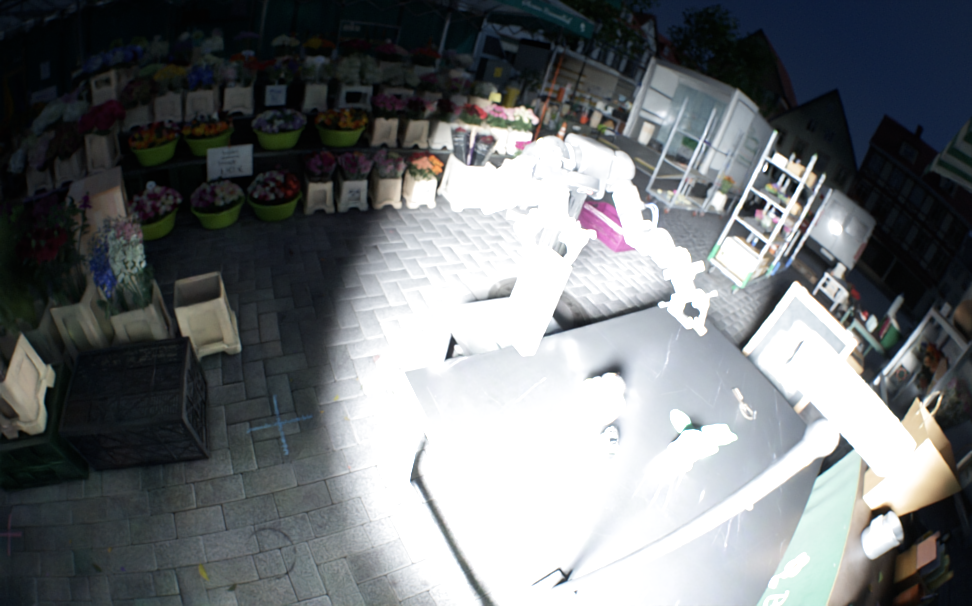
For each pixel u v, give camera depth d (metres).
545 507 0.614
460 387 0.789
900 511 0.470
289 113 2.380
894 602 0.301
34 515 0.448
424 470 1.374
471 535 1.205
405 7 5.076
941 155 0.672
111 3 2.075
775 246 5.883
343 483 1.227
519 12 5.061
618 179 1.069
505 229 3.209
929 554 0.294
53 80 2.018
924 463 0.416
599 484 0.676
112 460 0.808
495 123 3.524
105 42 2.417
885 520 0.442
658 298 3.031
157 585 0.623
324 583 0.909
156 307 1.184
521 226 0.641
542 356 0.934
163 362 1.008
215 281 1.423
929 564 0.282
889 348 2.106
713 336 1.264
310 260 2.181
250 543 0.912
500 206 0.817
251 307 1.739
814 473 0.803
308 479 1.186
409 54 5.439
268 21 4.064
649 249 0.965
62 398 0.708
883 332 2.311
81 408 0.709
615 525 0.607
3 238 0.501
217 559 0.813
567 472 0.685
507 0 3.415
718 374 1.080
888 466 0.120
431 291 2.267
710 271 3.919
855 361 2.483
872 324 2.276
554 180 0.613
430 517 1.223
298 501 1.108
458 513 1.267
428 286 2.298
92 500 0.682
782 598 0.525
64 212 0.776
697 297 0.902
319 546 1.005
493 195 0.808
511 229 3.241
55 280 0.731
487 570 1.106
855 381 0.150
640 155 6.724
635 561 0.322
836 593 0.375
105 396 0.793
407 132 2.968
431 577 1.039
